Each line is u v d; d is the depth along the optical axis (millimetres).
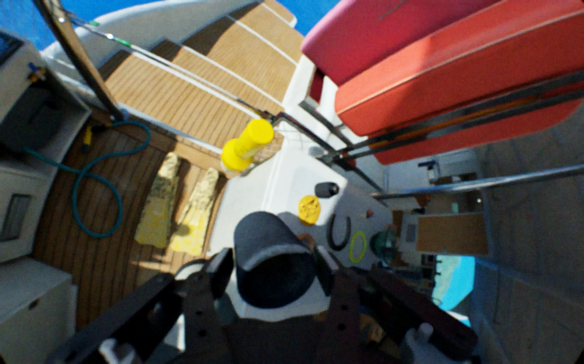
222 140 1062
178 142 667
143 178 536
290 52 2540
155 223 538
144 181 538
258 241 90
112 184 432
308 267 96
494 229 1323
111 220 407
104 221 383
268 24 2293
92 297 252
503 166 1012
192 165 705
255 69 1935
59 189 247
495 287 915
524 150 559
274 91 2102
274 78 2145
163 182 562
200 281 55
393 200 2159
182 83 885
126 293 368
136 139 524
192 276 56
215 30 1554
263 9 2288
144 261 469
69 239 250
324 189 341
